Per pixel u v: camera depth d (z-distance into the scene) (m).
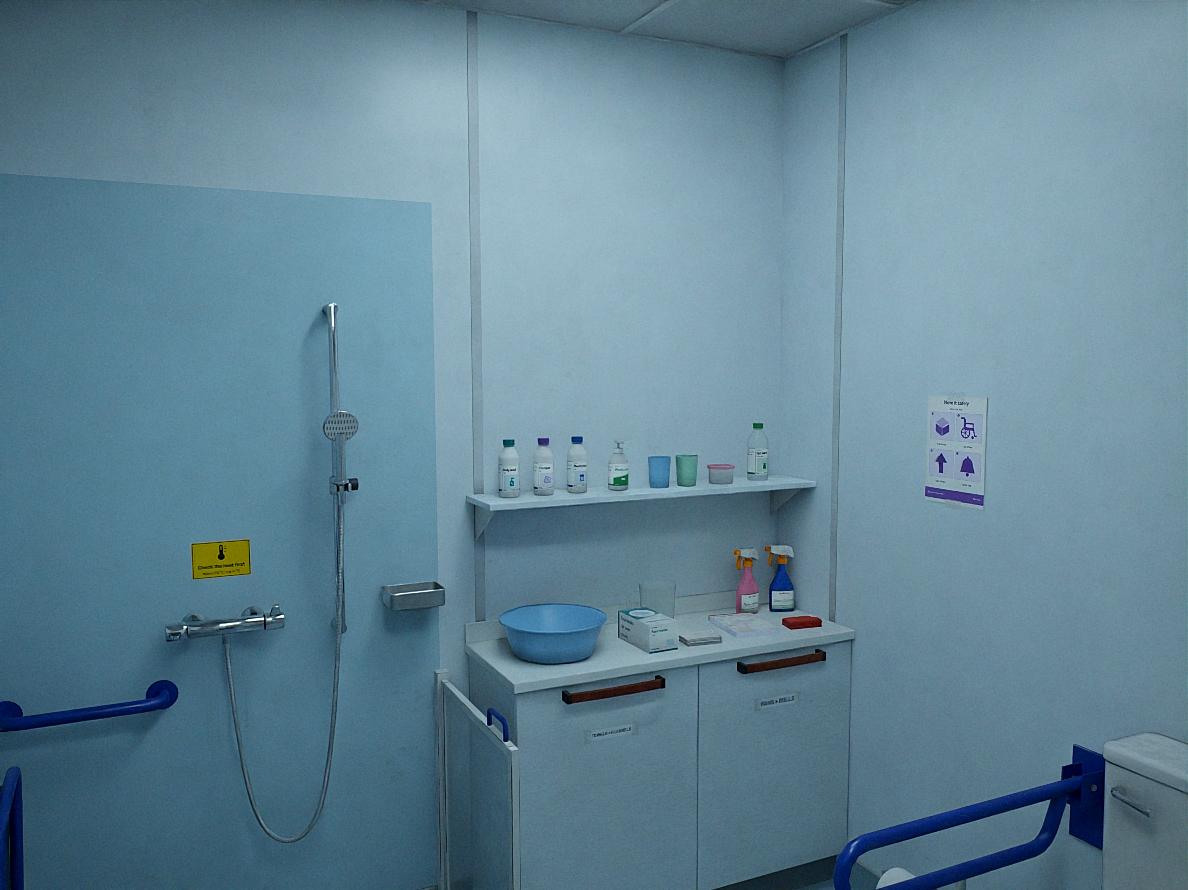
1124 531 2.229
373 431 2.774
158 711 2.588
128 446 2.503
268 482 2.661
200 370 2.562
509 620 2.888
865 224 2.955
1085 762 2.339
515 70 2.868
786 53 3.202
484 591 2.961
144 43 2.444
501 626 2.984
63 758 2.498
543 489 2.881
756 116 3.242
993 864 2.181
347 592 2.780
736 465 3.324
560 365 3.010
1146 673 2.196
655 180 3.099
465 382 2.882
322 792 2.687
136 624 2.546
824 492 3.184
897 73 2.808
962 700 2.690
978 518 2.611
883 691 2.973
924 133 2.725
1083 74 2.273
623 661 2.762
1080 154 2.289
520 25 2.863
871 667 3.017
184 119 2.497
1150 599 2.180
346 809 2.832
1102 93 2.231
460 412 2.883
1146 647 2.193
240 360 2.603
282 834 2.757
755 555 3.260
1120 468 2.231
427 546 2.872
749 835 2.978
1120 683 2.255
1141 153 2.153
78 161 2.403
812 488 3.239
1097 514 2.290
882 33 2.855
